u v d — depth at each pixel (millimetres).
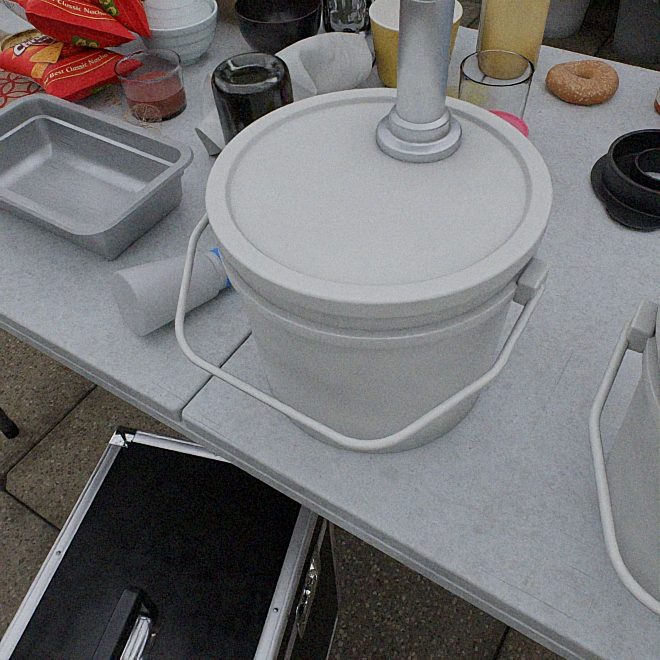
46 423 1438
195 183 757
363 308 363
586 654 426
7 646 674
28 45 870
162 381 573
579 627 428
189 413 550
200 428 544
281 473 513
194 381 572
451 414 501
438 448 519
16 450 1397
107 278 661
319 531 807
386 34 797
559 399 543
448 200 418
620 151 732
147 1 881
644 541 407
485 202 415
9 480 1351
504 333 592
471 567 457
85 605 699
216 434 537
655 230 672
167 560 727
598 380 554
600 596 440
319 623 941
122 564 727
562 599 440
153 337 607
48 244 699
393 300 359
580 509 481
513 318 603
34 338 632
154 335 609
